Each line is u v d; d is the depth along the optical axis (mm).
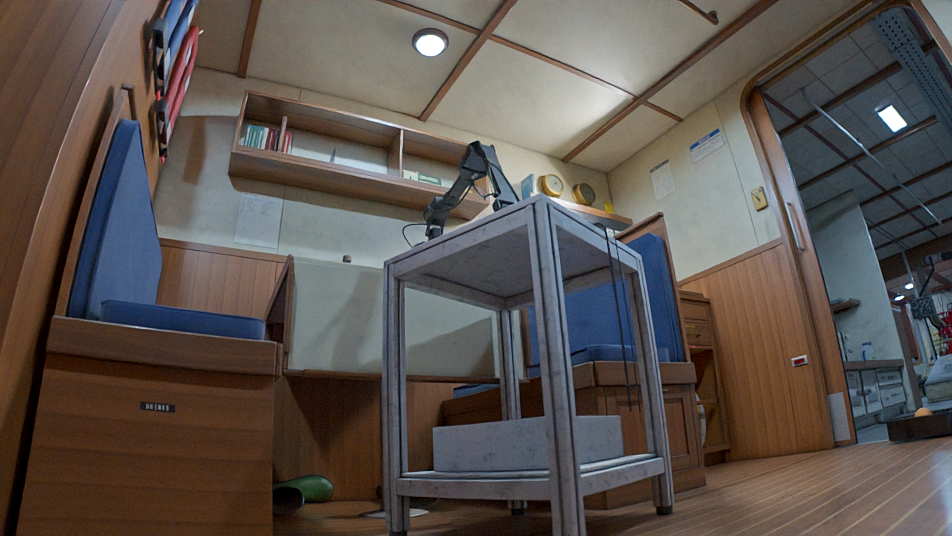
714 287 2469
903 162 3217
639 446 1375
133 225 1150
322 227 2179
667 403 1493
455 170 2683
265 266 1986
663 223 1794
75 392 735
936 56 2108
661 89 2529
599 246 1095
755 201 2283
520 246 1151
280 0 1834
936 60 2136
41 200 685
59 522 649
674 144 2832
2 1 736
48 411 698
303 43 2085
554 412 816
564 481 760
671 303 1677
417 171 2553
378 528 1146
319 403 1907
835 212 3765
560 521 745
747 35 2118
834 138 2940
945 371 3832
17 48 728
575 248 1181
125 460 744
